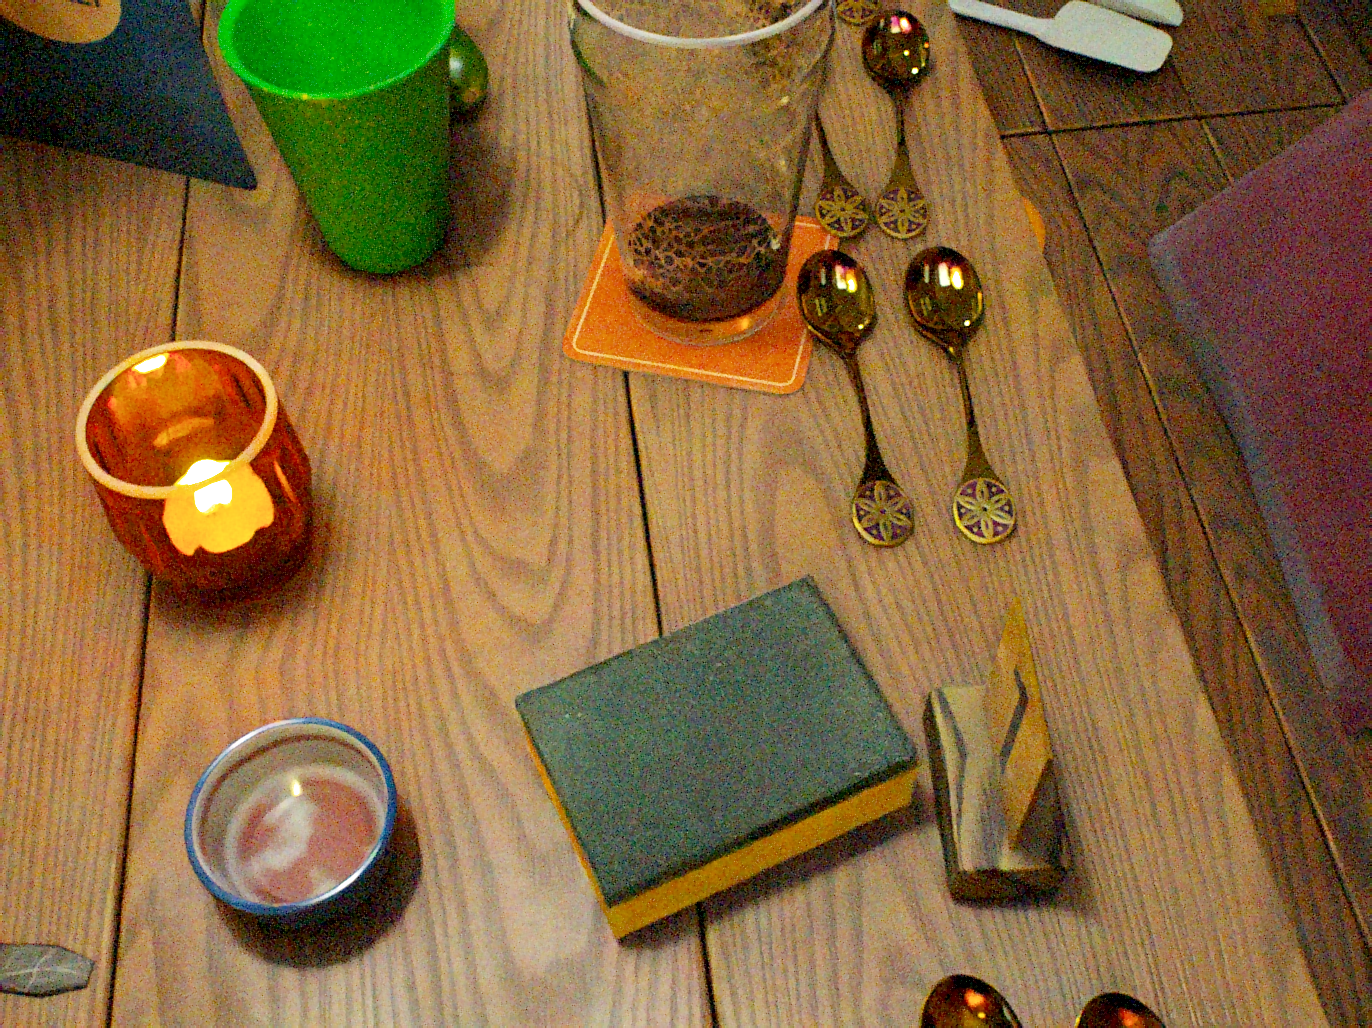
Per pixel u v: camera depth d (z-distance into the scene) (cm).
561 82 67.5
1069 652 50.0
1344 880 76.4
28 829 47.1
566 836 46.6
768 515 53.5
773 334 58.3
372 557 52.8
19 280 61.0
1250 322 89.3
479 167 64.3
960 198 62.6
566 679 46.0
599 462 55.0
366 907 45.4
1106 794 47.1
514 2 70.9
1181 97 111.3
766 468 54.7
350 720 49.1
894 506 53.0
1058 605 51.1
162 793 47.7
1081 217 104.7
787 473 54.6
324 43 57.9
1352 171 87.0
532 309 59.5
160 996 44.0
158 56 58.2
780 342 58.0
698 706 45.3
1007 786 43.7
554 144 65.1
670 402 56.6
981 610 51.0
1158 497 90.4
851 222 61.3
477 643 50.7
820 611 47.1
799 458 54.9
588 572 52.3
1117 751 47.9
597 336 58.4
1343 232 85.8
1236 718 81.7
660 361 57.6
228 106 67.0
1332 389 83.0
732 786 43.8
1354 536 80.5
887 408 56.2
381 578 52.3
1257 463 88.3
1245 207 93.0
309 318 59.5
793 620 47.0
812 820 44.4
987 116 65.6
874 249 61.0
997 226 61.6
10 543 53.5
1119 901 45.1
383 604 51.7
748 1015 43.3
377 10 57.3
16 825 47.2
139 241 62.2
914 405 56.3
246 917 45.3
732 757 44.3
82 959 44.5
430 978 44.1
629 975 44.1
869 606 51.2
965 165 63.8
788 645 46.5
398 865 46.2
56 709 49.6
